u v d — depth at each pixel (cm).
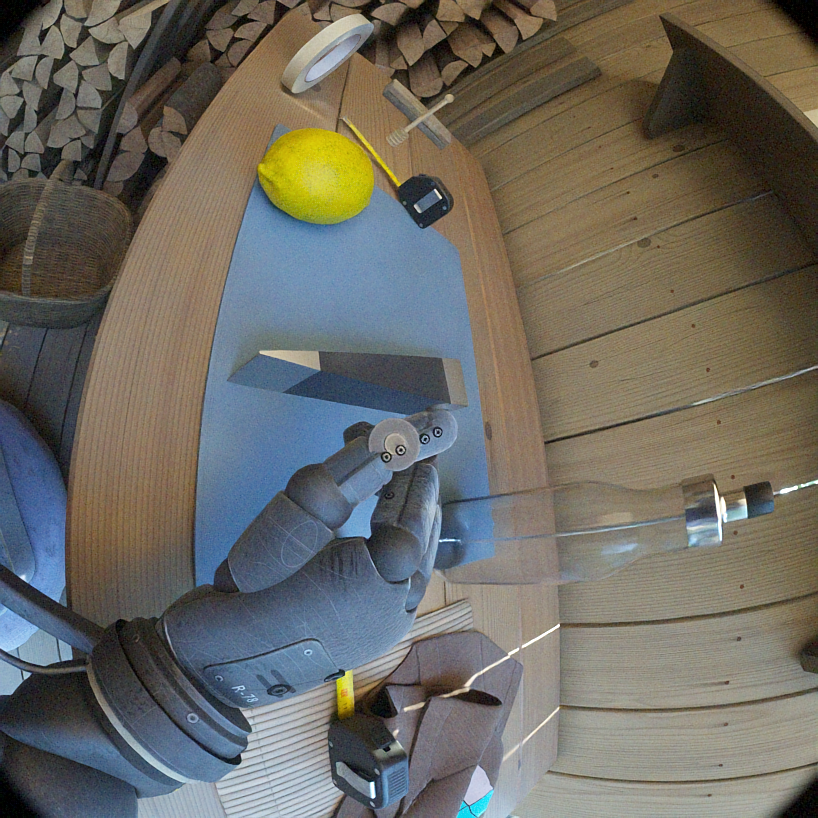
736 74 21.1
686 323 41.2
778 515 28.6
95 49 31.4
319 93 33.8
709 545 15.8
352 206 24.5
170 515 15.7
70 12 19.5
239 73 24.8
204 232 20.4
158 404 16.6
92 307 65.5
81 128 47.7
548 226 59.4
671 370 42.1
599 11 52.5
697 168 40.1
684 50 27.5
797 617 22.9
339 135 21.6
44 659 44.7
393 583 10.9
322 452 23.4
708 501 15.8
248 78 25.6
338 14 58.2
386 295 32.5
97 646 7.3
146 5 31.5
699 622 32.2
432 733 21.1
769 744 17.8
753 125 25.7
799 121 15.6
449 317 40.0
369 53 82.1
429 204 37.8
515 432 46.1
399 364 24.6
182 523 16.1
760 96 19.6
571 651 42.7
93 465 13.3
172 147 63.2
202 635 8.6
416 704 21.9
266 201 24.4
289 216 25.9
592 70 52.7
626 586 40.4
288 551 10.0
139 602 13.1
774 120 20.1
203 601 9.2
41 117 39.8
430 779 19.0
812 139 15.2
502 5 63.3
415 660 24.1
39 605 6.2
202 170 20.8
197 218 20.1
